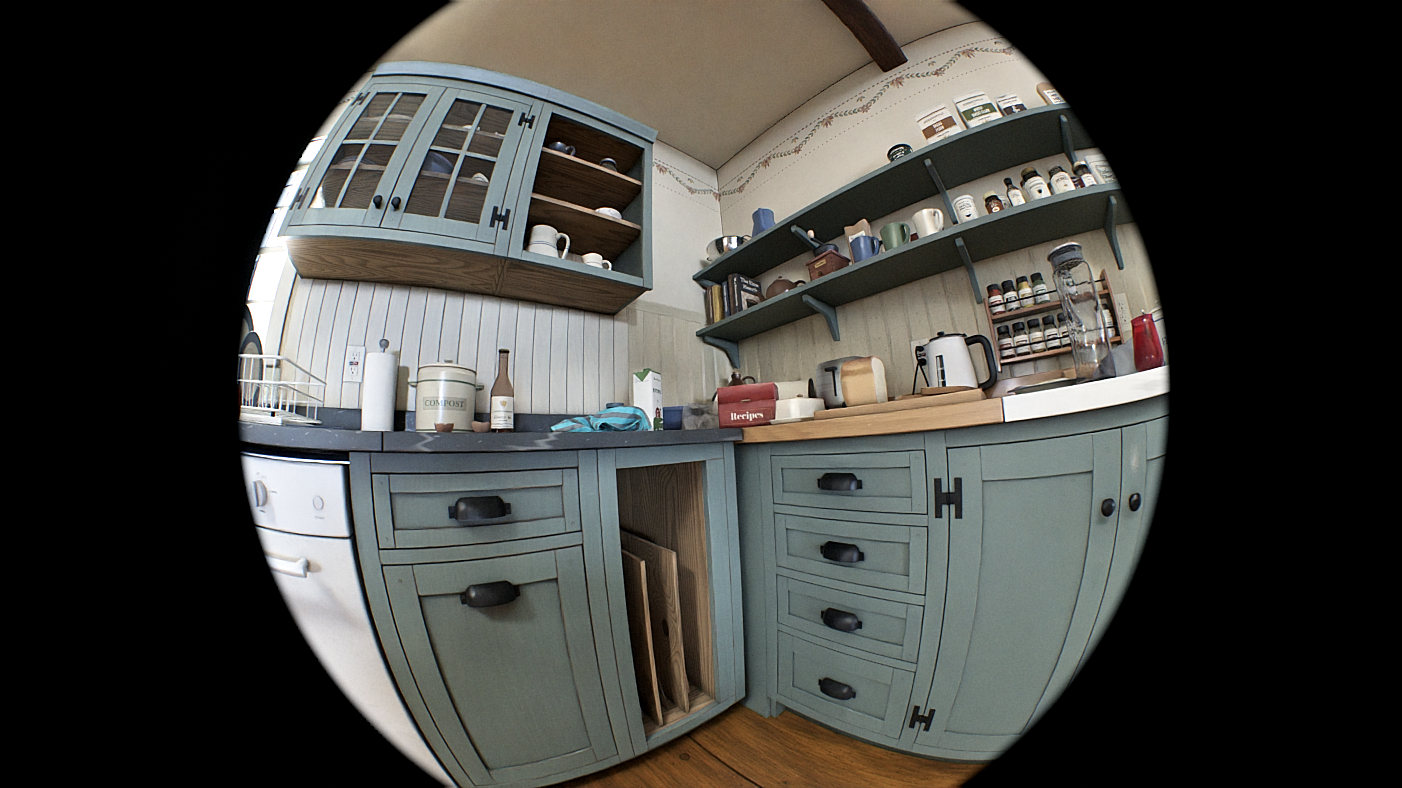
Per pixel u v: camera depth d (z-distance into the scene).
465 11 0.569
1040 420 0.391
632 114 1.481
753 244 1.384
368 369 0.673
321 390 0.639
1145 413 0.224
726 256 1.496
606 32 0.955
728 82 1.309
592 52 1.053
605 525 0.628
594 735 0.502
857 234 1.125
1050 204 0.519
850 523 0.656
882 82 1.068
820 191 1.388
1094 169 0.420
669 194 1.682
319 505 0.294
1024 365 0.785
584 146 1.165
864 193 1.028
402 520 0.403
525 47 0.925
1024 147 0.616
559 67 1.097
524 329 1.118
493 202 0.796
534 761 0.405
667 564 0.762
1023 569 0.382
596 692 0.537
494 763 0.350
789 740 0.649
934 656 0.466
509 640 0.470
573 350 1.232
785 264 1.551
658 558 0.793
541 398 1.130
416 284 0.867
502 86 0.790
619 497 1.181
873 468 0.633
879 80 1.078
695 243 1.752
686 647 0.846
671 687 0.737
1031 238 0.693
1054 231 0.622
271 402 0.299
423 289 0.892
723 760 0.597
